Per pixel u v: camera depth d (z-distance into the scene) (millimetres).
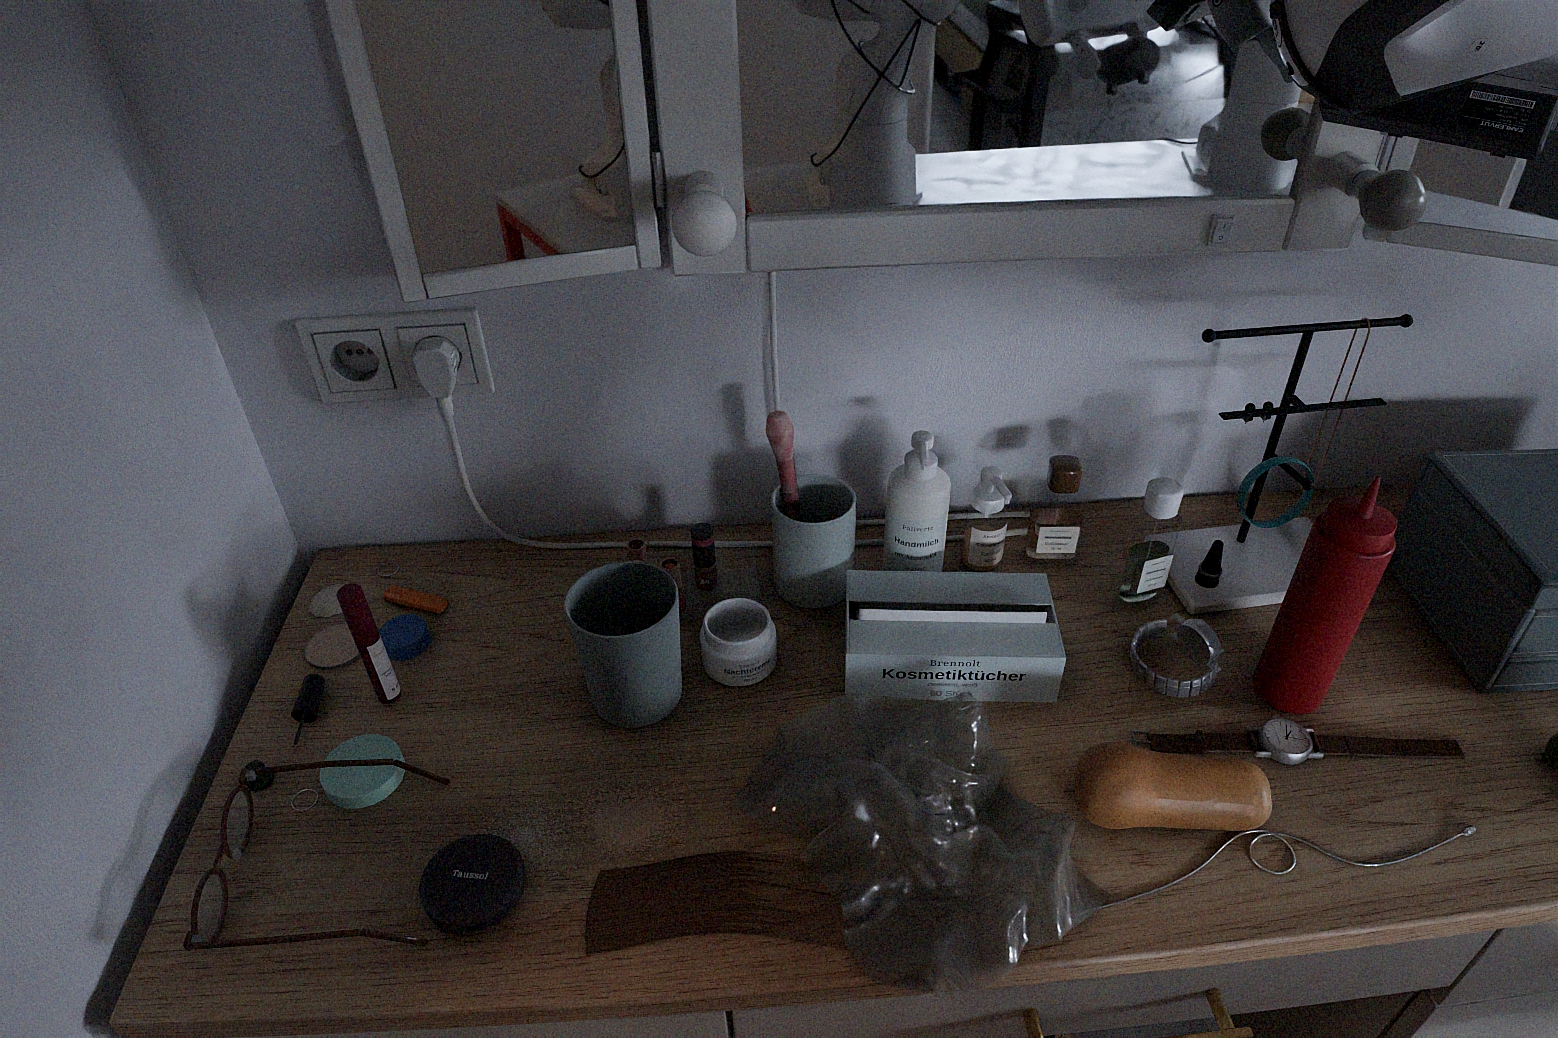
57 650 589
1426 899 622
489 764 731
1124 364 884
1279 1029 936
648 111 722
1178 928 614
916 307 836
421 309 804
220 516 799
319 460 886
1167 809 644
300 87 691
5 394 556
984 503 847
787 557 831
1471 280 854
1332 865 645
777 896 641
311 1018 580
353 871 659
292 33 669
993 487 849
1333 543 662
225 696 788
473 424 875
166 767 697
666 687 743
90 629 623
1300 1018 897
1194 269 831
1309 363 897
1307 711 747
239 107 696
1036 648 746
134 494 681
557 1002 587
